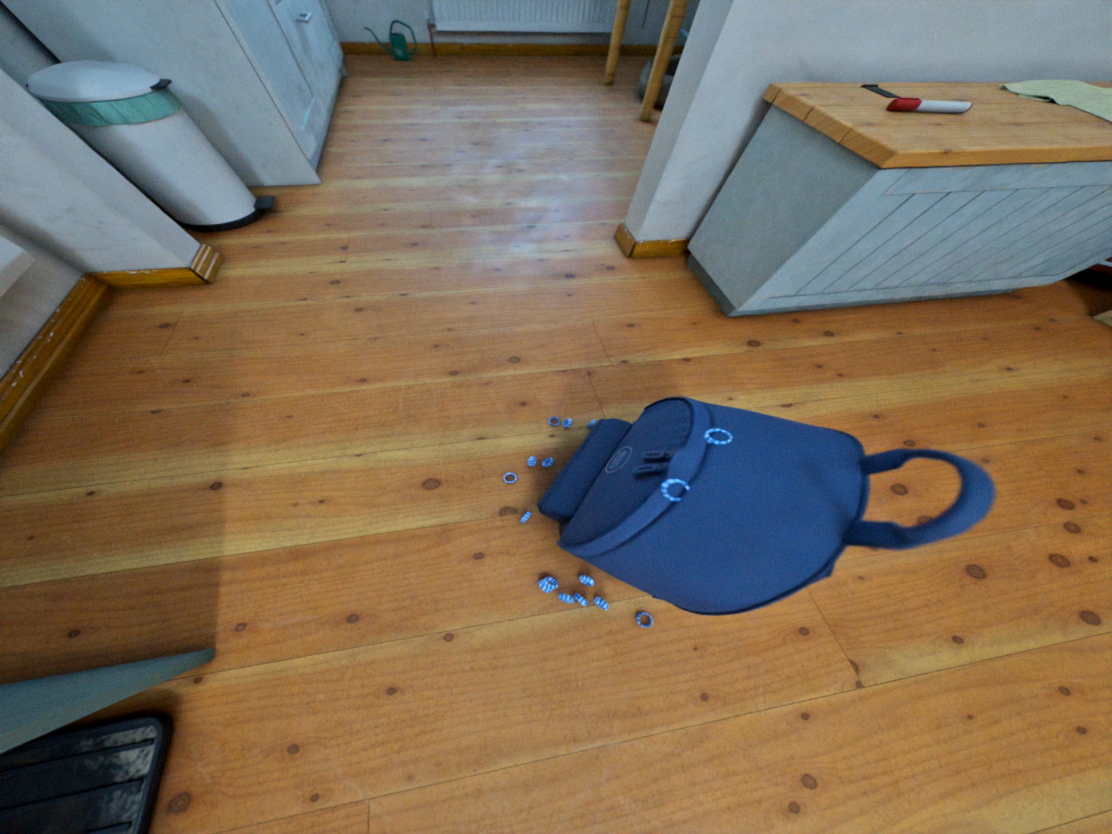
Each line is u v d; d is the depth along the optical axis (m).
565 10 1.998
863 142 0.502
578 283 0.944
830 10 0.554
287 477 0.613
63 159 0.616
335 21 1.965
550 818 0.398
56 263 0.767
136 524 0.561
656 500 0.304
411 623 0.499
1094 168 0.551
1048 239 0.727
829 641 0.503
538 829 0.394
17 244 0.706
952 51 0.633
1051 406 0.760
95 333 0.786
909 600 0.537
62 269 0.776
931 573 0.560
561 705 0.454
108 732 0.423
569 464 0.523
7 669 0.456
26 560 0.527
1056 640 0.514
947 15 0.581
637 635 0.500
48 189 0.641
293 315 0.839
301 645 0.480
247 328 0.810
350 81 1.818
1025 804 0.418
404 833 0.389
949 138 0.497
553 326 0.848
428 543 0.560
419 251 1.002
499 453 0.653
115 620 0.489
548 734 0.438
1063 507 0.630
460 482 0.619
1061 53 0.662
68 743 0.417
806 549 0.243
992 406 0.755
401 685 0.460
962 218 0.626
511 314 0.867
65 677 0.434
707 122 0.692
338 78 1.776
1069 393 0.783
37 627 0.482
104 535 0.550
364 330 0.819
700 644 0.496
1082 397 0.778
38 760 0.408
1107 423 0.740
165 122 0.794
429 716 0.444
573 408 0.715
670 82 1.613
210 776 0.408
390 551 0.551
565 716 0.448
